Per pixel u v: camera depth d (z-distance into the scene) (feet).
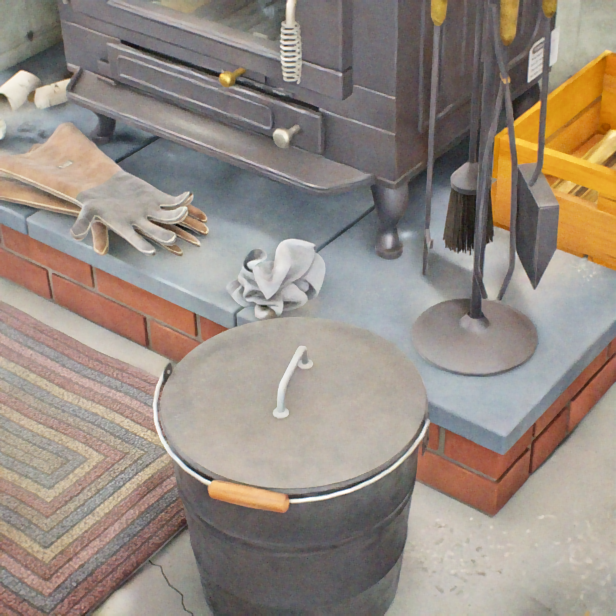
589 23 7.572
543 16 6.926
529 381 5.886
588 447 6.368
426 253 5.837
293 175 6.384
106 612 5.644
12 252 7.378
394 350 5.419
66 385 6.782
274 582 5.185
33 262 7.298
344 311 6.316
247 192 7.160
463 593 5.681
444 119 6.469
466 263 6.599
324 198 7.096
